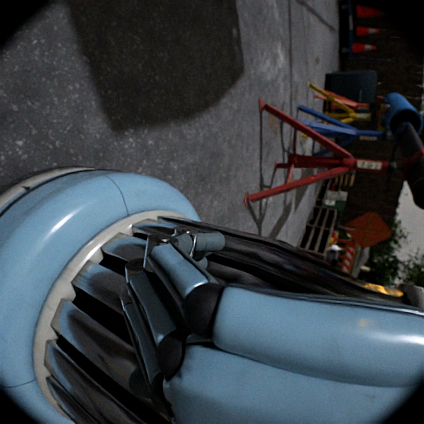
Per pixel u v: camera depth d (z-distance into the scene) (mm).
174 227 300
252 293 68
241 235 284
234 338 62
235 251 240
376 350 53
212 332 65
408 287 198
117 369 182
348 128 1663
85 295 259
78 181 305
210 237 142
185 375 68
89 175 330
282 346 59
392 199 5810
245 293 68
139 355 104
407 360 50
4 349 211
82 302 256
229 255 238
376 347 53
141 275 118
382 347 53
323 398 56
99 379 200
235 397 61
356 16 3801
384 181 5704
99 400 182
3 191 333
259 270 225
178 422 77
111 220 303
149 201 358
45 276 241
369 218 5698
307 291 206
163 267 94
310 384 58
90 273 248
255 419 60
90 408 187
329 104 3244
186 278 80
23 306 225
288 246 271
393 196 5760
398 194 5667
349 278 225
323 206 4220
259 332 60
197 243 136
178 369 72
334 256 3921
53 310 235
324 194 4258
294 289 213
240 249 244
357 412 52
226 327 63
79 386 197
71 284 250
